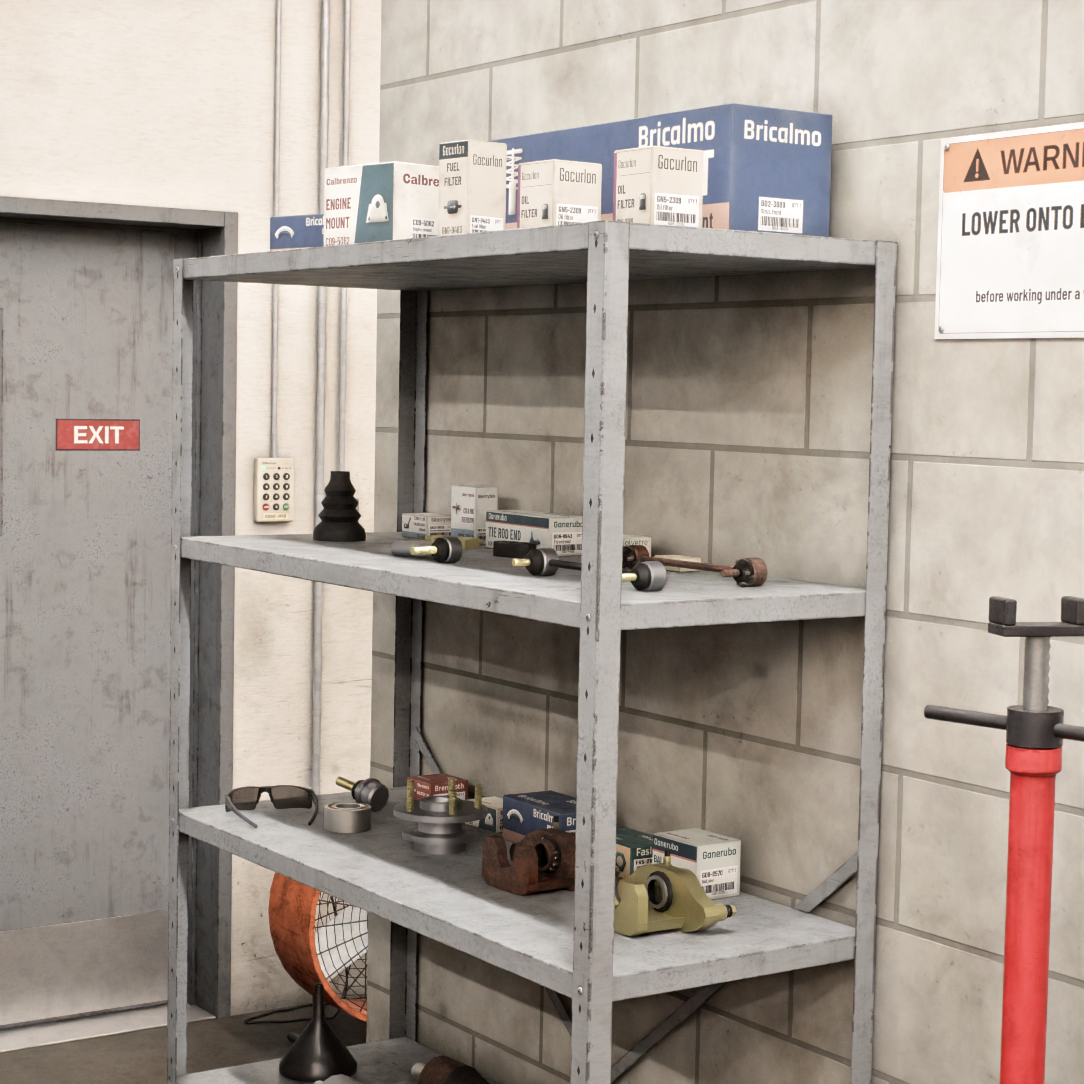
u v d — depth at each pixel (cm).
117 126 549.9
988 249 265.3
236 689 579.6
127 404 573.3
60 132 541.6
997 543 265.5
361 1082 359.8
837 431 289.1
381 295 388.7
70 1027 570.3
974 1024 270.6
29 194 538.3
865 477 284.8
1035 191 258.7
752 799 305.6
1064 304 255.4
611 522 255.8
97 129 547.0
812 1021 296.0
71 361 563.7
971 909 270.6
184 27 558.3
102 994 580.7
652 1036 324.4
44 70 538.2
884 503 280.0
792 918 291.5
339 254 306.0
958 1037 273.0
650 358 323.0
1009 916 234.1
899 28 277.6
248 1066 367.0
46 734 566.9
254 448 577.7
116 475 572.9
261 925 588.7
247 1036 567.2
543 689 348.6
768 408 300.8
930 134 273.4
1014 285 261.9
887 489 280.1
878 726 282.1
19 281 554.5
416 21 376.6
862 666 286.1
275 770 587.9
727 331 307.8
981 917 269.2
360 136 589.1
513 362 353.7
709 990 312.7
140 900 585.2
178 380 350.7
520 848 300.5
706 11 310.1
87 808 574.8
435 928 288.4
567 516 330.2
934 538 274.5
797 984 298.4
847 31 285.7
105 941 580.1
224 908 581.3
